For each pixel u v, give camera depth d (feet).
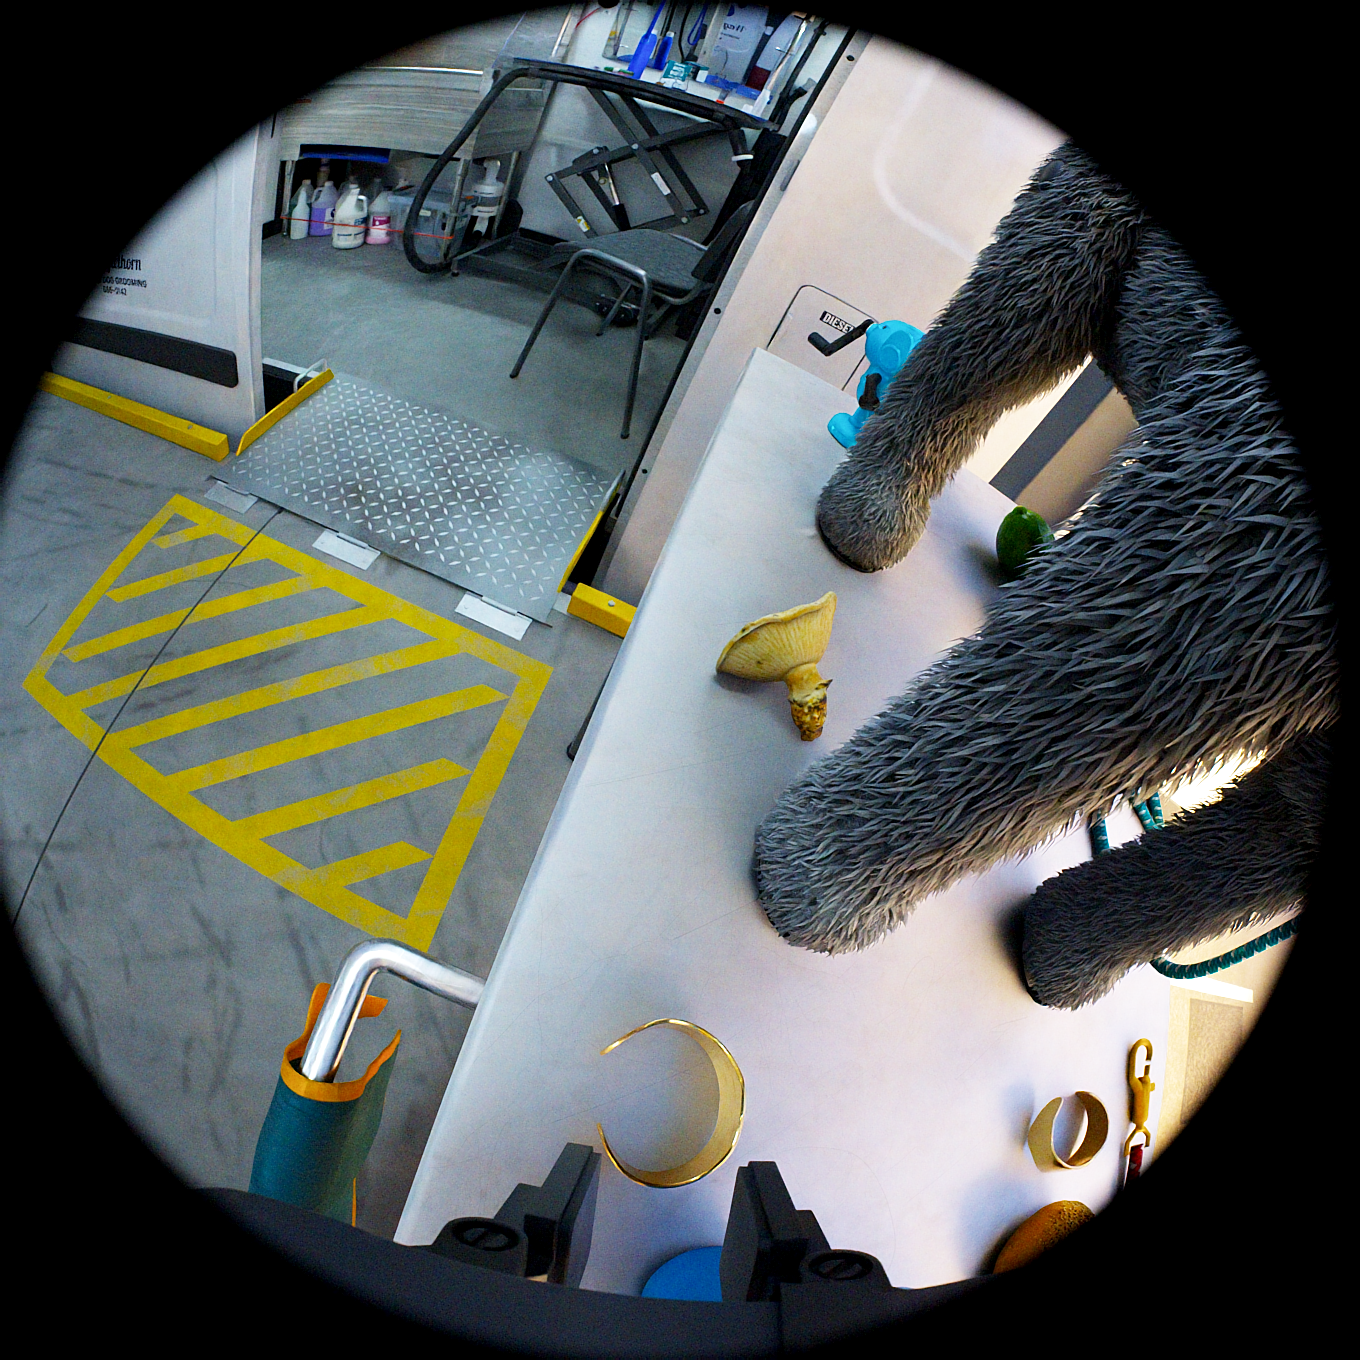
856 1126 0.626
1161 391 0.475
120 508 3.308
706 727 0.876
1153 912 0.604
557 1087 0.565
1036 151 1.708
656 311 7.398
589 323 6.611
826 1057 0.672
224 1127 1.862
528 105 5.031
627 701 0.855
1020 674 0.409
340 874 2.852
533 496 4.666
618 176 6.471
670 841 0.768
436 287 6.173
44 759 2.312
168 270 2.842
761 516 1.176
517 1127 0.525
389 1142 2.194
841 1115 0.631
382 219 6.189
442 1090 2.452
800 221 2.490
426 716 3.490
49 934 1.874
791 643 0.829
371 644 3.594
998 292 0.666
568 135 5.992
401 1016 2.590
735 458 1.257
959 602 1.285
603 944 0.672
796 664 0.849
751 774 0.860
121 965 2.046
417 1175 0.490
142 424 3.647
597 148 5.302
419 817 3.176
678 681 0.901
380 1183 2.042
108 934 2.089
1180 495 0.254
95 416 3.579
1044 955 0.766
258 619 3.380
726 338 3.202
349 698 3.368
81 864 2.183
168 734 2.795
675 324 6.938
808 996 0.712
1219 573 0.248
